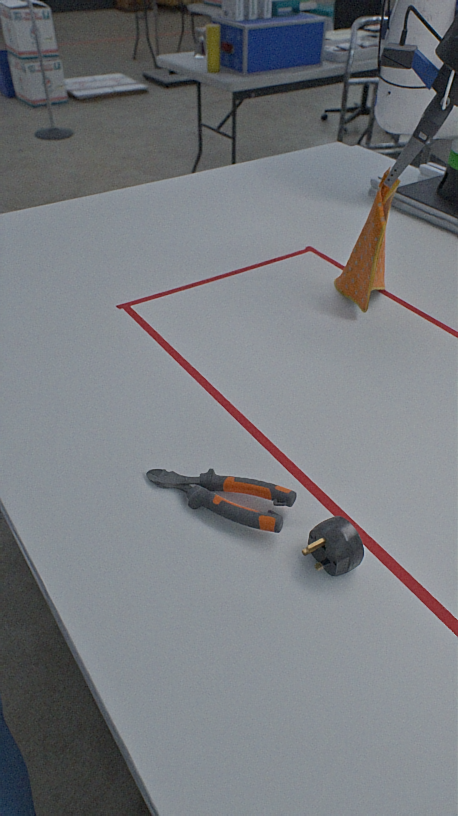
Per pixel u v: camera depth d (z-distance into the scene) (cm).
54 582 64.5
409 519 71.4
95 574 65.3
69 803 126.4
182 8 670.7
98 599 63.0
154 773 50.6
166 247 126.8
